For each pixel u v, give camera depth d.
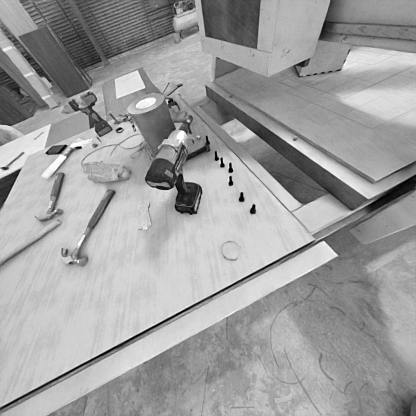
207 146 0.693
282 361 0.911
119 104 2.215
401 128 0.565
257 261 0.423
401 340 0.862
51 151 1.032
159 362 1.020
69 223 0.650
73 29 5.850
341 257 1.132
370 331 0.904
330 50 0.808
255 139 2.040
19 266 0.580
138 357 0.377
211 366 0.960
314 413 0.790
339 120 0.654
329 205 0.564
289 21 0.476
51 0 5.257
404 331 0.877
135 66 5.514
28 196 0.823
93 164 0.745
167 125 0.560
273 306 1.058
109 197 0.664
